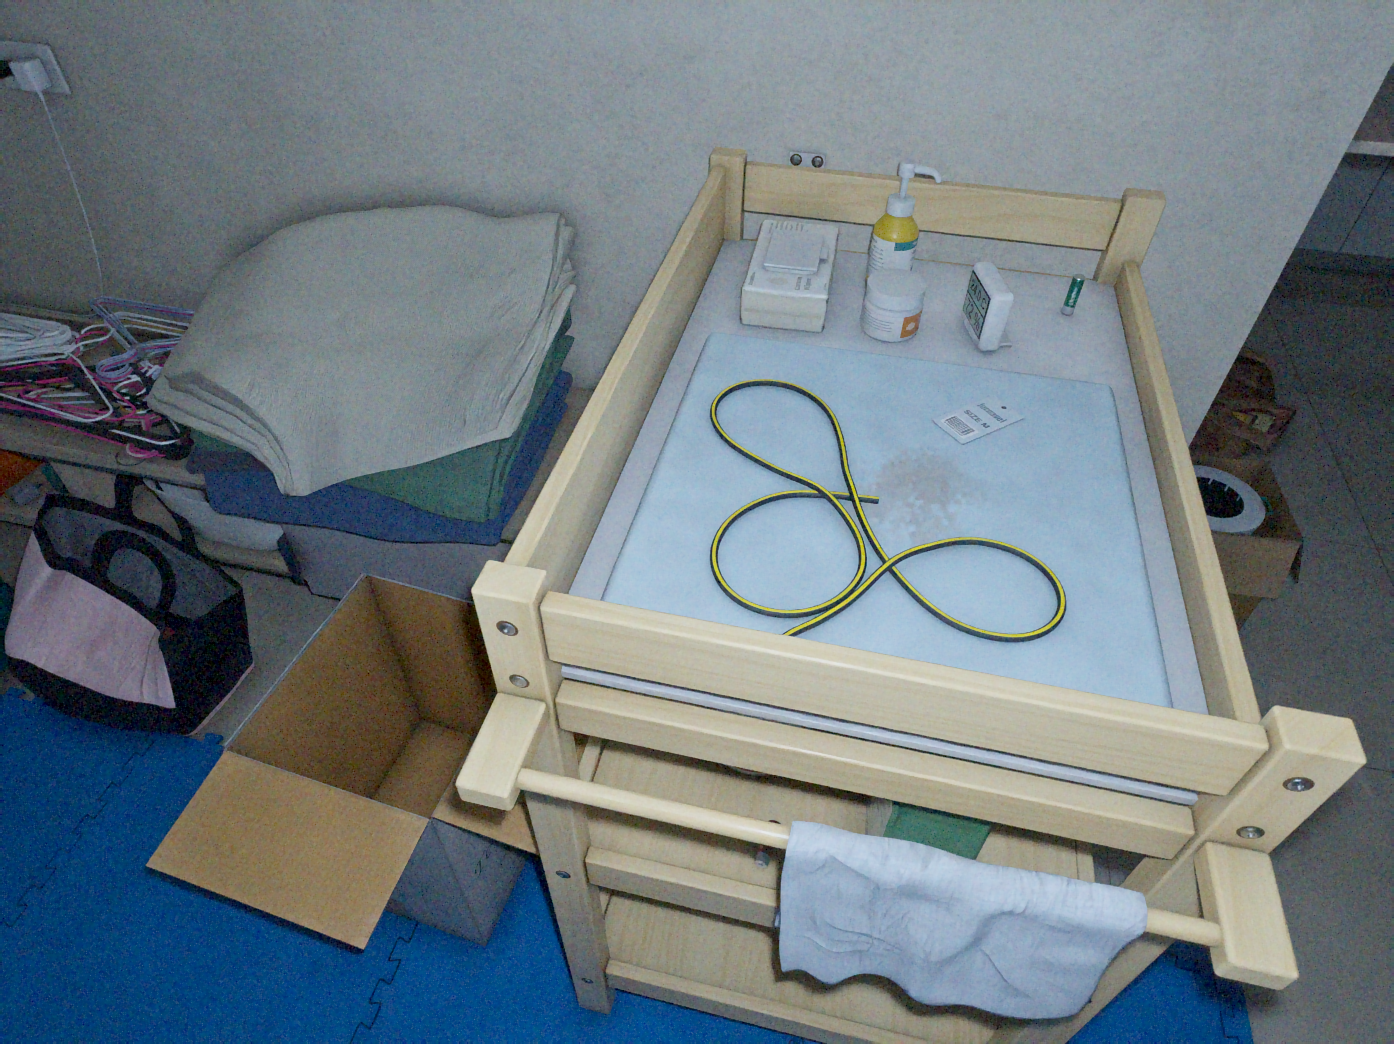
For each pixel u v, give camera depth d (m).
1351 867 1.414
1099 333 1.051
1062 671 0.662
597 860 0.892
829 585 0.722
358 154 1.361
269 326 1.345
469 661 1.381
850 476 0.800
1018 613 0.702
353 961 1.291
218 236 1.536
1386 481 2.091
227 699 1.623
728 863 0.903
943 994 0.689
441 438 1.223
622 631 0.603
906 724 0.601
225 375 1.293
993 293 0.969
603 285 1.422
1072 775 0.631
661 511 0.784
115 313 1.642
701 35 1.129
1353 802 1.496
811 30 1.095
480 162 1.323
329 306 1.344
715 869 0.898
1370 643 1.741
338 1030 1.226
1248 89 1.031
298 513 1.354
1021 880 0.577
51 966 1.283
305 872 0.993
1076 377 0.985
